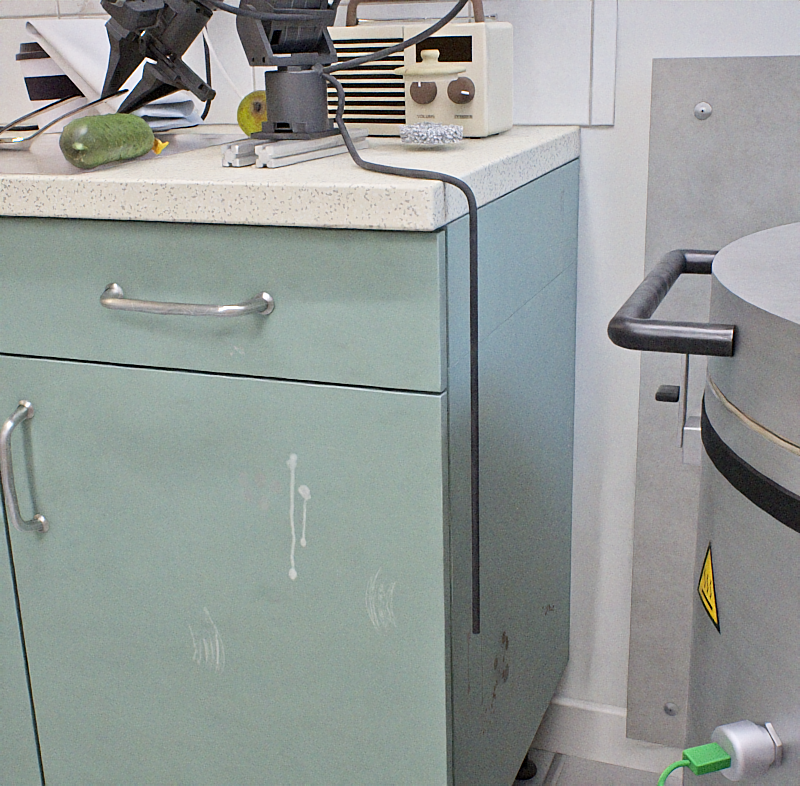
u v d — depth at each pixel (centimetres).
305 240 99.5
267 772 119.3
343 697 112.7
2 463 114.3
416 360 98.9
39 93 150.3
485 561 116.6
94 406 113.5
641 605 152.8
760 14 129.3
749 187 132.2
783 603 72.2
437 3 142.0
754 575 75.1
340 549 107.6
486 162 106.0
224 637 116.0
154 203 101.7
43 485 119.1
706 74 130.3
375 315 99.1
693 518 146.5
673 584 150.2
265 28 109.3
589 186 142.2
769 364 70.8
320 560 108.8
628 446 150.3
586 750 164.6
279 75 110.0
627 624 157.9
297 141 109.1
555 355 138.2
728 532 78.6
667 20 133.1
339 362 101.8
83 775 129.7
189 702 120.4
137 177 102.7
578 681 163.5
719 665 81.8
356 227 95.2
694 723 89.1
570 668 163.3
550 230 130.4
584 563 157.6
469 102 126.1
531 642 139.4
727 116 130.8
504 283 114.3
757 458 73.3
